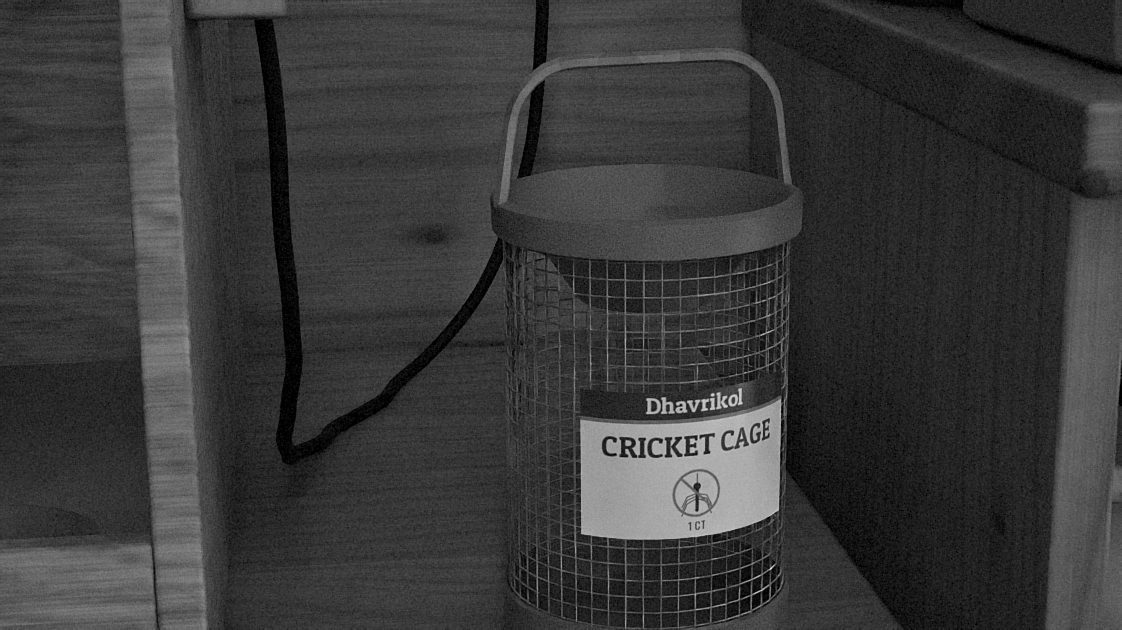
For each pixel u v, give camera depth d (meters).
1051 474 0.589
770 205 0.608
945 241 0.680
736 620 0.595
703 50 0.593
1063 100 0.555
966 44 0.661
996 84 0.608
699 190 0.634
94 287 0.885
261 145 0.950
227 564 0.680
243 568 0.693
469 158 0.965
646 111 0.971
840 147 0.810
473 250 0.977
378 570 0.691
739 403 0.578
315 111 0.949
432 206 0.968
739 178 0.628
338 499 0.761
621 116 0.970
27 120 0.863
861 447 0.797
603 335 0.996
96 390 0.850
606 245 0.557
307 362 0.947
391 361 0.948
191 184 0.569
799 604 0.658
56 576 0.548
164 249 0.529
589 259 0.563
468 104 0.958
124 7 0.512
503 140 0.581
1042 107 0.570
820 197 0.845
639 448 0.573
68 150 0.868
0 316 0.883
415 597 0.667
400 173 0.962
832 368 0.837
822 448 0.860
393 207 0.966
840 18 0.783
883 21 0.734
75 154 0.869
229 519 0.708
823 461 0.859
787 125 0.899
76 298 0.885
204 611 0.557
